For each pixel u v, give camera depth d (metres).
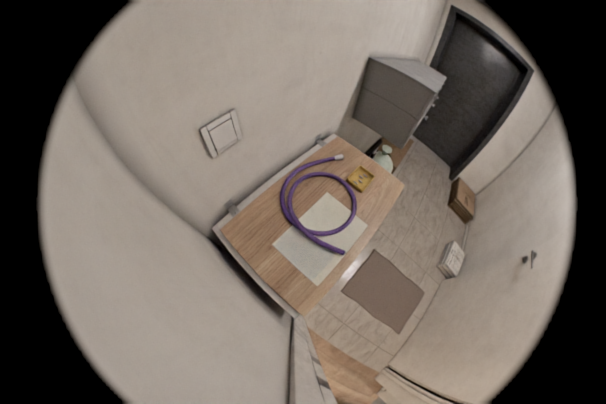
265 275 0.423
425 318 0.994
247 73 0.257
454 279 1.023
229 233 0.467
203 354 0.082
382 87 0.554
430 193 1.685
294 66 0.323
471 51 0.618
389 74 0.487
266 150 0.490
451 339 0.557
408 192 1.655
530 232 0.408
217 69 0.205
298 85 0.386
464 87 1.059
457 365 0.333
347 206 0.536
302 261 0.449
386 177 0.607
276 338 0.256
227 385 0.065
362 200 0.551
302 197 0.539
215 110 0.269
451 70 1.040
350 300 1.146
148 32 0.056
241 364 0.108
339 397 0.704
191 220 0.409
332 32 0.290
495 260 0.729
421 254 1.339
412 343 0.859
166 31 0.079
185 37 0.112
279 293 0.404
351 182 0.562
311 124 0.574
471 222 1.428
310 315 1.080
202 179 0.362
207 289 0.210
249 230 0.477
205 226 0.479
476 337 0.379
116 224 0.089
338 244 0.478
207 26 0.121
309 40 0.278
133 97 0.116
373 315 1.078
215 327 0.138
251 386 0.082
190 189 0.346
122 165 0.153
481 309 0.505
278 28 0.207
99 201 0.071
